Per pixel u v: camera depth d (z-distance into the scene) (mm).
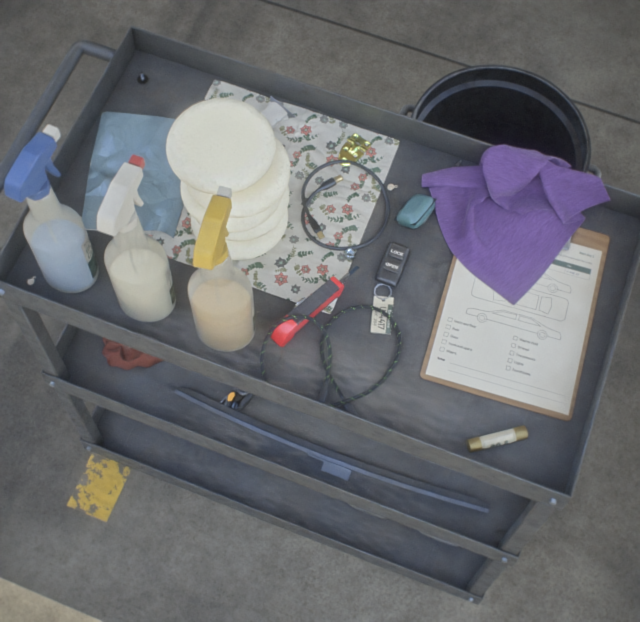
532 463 1535
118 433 2337
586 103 2922
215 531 2409
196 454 2320
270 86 1779
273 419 1957
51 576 2359
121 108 1783
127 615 2327
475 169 1722
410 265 1667
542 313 1632
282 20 3025
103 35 2993
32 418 2514
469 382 1582
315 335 1614
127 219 1388
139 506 2430
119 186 1356
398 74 2952
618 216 1711
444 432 1553
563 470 1531
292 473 1864
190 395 1958
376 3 3057
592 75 2963
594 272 1663
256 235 1581
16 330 2609
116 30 3002
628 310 2659
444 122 2546
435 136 1726
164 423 1898
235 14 3032
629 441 2514
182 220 1692
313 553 2392
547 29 3029
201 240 1331
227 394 1976
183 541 2398
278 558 2386
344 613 2337
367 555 2183
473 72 2447
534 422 1561
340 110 1763
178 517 2421
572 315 1631
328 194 1717
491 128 2610
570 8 3063
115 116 1766
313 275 1656
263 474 2304
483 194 1702
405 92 2927
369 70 2956
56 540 2393
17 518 2413
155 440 2332
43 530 2402
